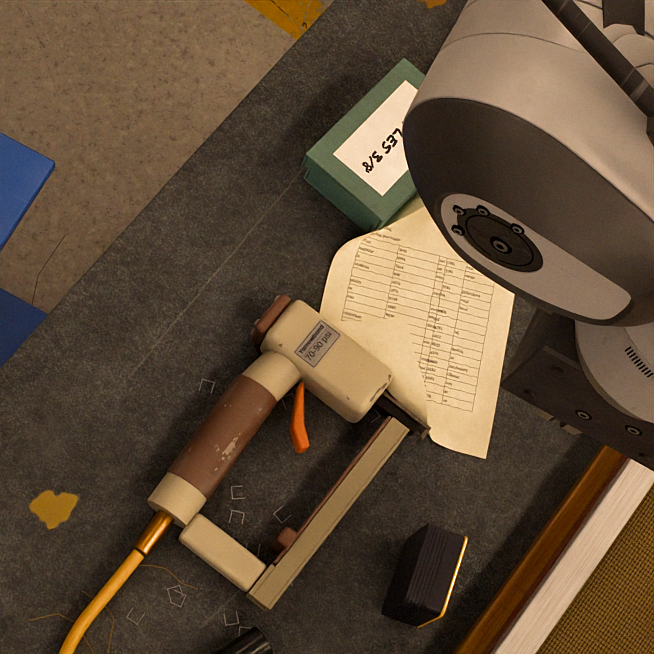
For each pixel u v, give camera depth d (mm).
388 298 1185
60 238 2062
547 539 1129
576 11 456
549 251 484
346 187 1154
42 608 1074
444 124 482
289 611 1102
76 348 1135
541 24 477
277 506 1124
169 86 2155
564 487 1164
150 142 2125
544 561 1124
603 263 476
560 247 475
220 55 2183
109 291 1152
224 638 1089
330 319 1173
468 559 1135
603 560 1103
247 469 1129
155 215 1176
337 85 1235
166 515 1082
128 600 1086
